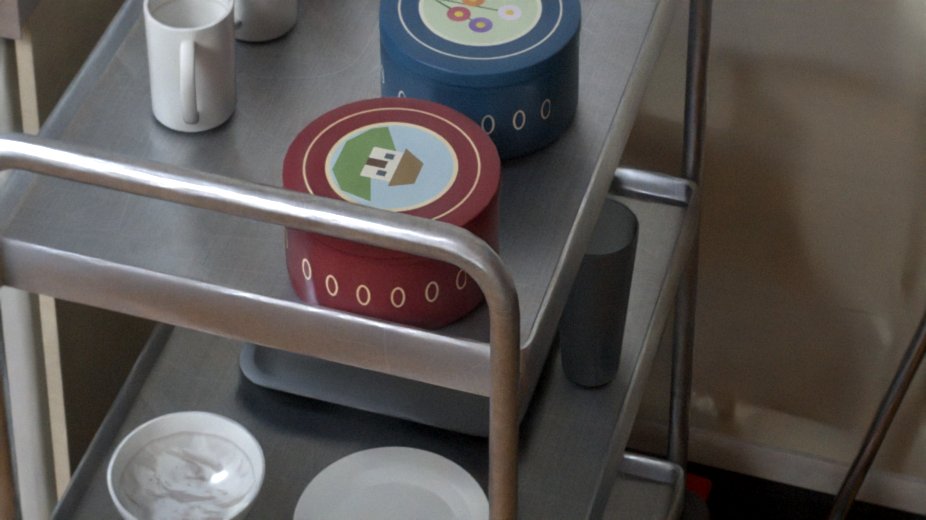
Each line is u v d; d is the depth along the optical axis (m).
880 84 2.939
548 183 2.308
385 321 2.129
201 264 2.221
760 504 3.262
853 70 2.941
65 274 2.203
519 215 2.273
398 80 2.328
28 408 2.736
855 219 3.031
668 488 3.065
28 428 2.749
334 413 2.620
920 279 3.043
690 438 3.240
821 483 3.211
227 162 2.328
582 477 2.553
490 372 2.090
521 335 2.154
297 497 2.530
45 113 2.552
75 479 2.514
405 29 2.330
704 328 3.167
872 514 3.217
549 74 2.312
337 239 2.114
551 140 2.349
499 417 2.102
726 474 3.256
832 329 3.112
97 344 2.771
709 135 3.037
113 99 2.399
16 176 2.275
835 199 3.027
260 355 2.663
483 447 2.584
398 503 2.469
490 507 2.155
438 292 2.138
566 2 2.363
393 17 2.344
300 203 2.069
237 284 2.201
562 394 2.643
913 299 3.059
